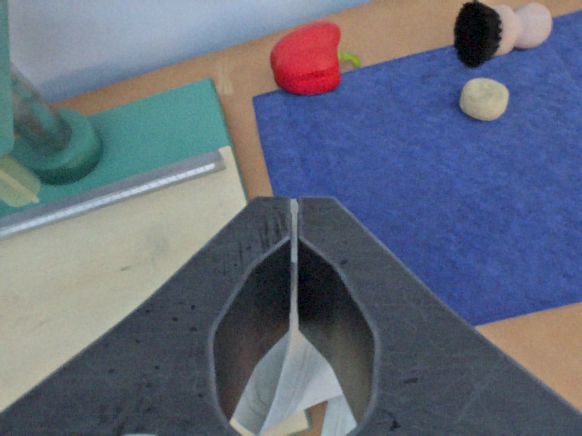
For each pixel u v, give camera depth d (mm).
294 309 145
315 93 601
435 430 62
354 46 647
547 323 474
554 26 612
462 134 567
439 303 85
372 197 549
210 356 74
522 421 63
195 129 558
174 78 666
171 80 666
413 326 80
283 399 210
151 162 547
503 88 533
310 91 594
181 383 69
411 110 590
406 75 612
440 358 73
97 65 664
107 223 513
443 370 71
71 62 649
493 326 480
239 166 581
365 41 648
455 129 571
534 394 67
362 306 84
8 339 475
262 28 687
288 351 167
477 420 64
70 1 574
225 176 518
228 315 85
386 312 83
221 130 553
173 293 88
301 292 110
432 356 74
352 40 652
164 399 67
